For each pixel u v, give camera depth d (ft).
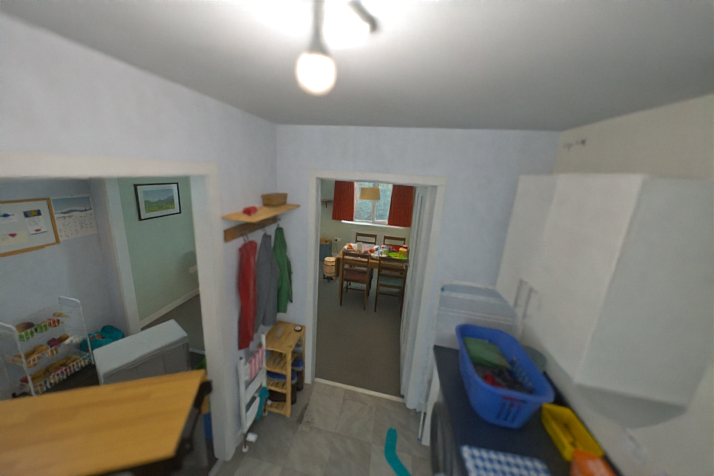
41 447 3.082
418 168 5.639
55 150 2.256
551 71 2.292
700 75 2.192
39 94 2.122
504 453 3.389
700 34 1.620
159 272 10.244
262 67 2.611
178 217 10.876
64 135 2.306
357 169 5.942
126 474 3.077
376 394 7.399
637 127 3.344
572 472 3.189
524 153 5.128
